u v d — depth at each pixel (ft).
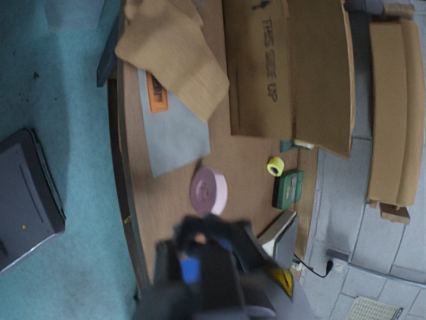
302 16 0.674
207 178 0.943
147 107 0.795
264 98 0.983
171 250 0.409
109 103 2.538
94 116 2.890
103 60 2.041
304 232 2.316
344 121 0.597
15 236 1.352
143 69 0.753
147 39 0.621
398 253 1.253
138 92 0.757
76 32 2.332
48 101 2.191
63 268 2.499
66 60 2.313
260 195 1.629
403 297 1.083
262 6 0.843
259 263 0.293
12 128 1.703
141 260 0.933
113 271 3.350
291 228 1.812
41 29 1.799
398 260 1.241
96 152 2.995
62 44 2.187
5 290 1.359
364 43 1.384
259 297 0.185
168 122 0.885
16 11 1.279
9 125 1.648
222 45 1.093
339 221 1.951
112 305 3.302
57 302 2.298
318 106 0.715
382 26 0.882
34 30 1.695
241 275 0.239
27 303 1.730
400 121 0.936
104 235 3.199
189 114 0.972
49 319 2.069
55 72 2.200
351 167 1.779
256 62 0.969
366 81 1.475
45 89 2.111
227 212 1.304
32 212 1.597
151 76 0.784
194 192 1.001
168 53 0.697
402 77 0.849
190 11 0.689
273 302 0.185
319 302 2.196
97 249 3.083
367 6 1.210
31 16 1.564
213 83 0.930
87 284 2.878
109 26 2.780
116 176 2.756
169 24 0.636
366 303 1.546
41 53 1.917
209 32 1.003
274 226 1.810
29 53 1.733
